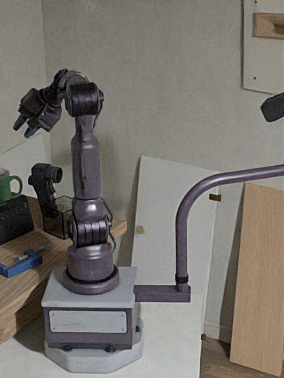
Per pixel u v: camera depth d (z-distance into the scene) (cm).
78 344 237.7
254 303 339.4
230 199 339.3
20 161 357.4
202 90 329.8
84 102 219.2
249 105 322.5
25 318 251.3
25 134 260.2
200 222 342.4
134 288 237.3
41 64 359.0
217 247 349.2
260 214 331.3
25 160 359.5
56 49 355.8
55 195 373.2
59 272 244.9
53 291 236.8
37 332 254.0
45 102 252.2
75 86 220.0
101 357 235.4
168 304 264.5
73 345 237.9
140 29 334.1
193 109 334.3
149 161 349.2
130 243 369.5
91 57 348.9
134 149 353.2
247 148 328.6
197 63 327.2
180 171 343.4
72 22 347.9
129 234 368.2
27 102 252.4
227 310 356.7
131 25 335.5
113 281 236.4
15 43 344.5
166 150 346.1
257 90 316.5
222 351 355.5
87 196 227.0
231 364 348.1
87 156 223.6
